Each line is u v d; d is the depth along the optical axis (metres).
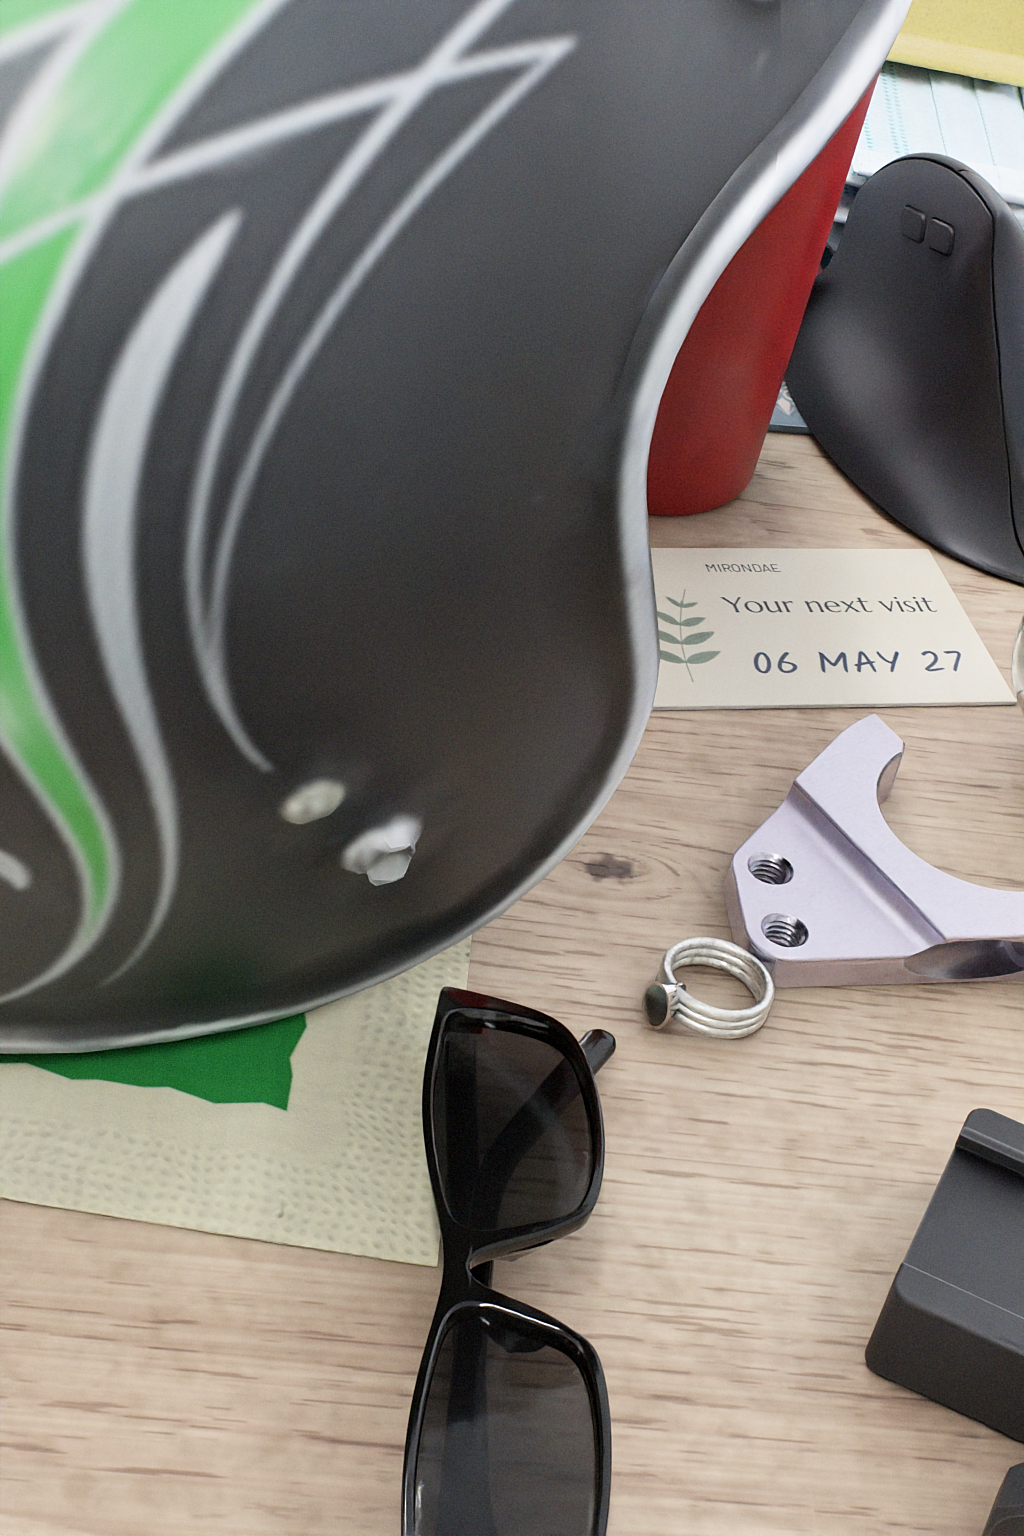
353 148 0.330
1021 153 0.707
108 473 0.341
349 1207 0.436
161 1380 0.404
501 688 0.404
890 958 0.496
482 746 0.413
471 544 0.375
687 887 0.512
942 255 0.616
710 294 0.567
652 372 0.374
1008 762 0.561
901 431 0.626
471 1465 0.379
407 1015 0.472
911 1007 0.498
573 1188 0.421
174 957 0.428
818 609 0.589
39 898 0.403
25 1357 0.403
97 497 0.342
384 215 0.336
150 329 0.331
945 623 0.594
